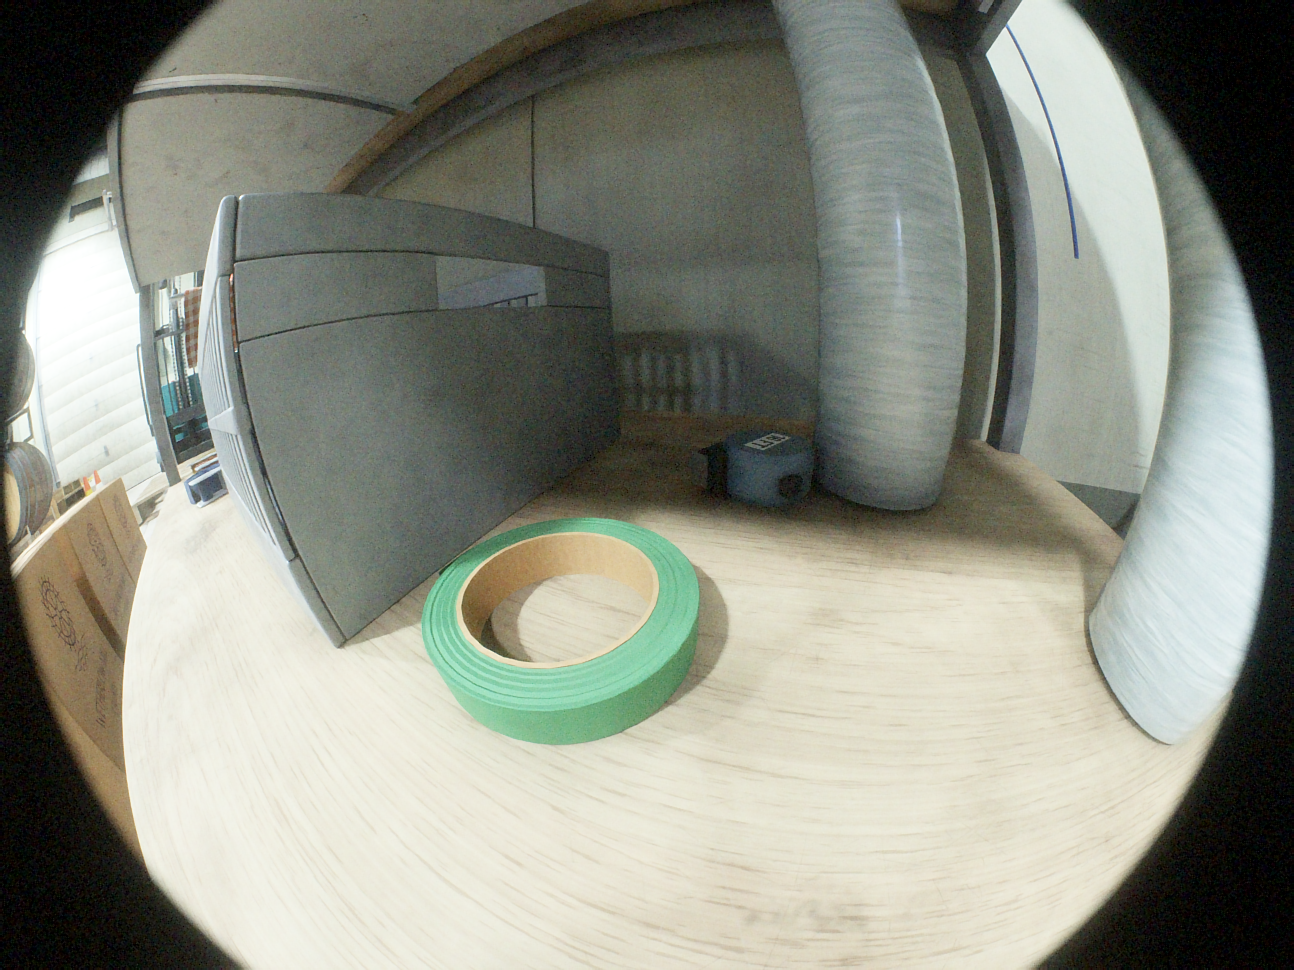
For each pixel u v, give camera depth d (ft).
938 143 0.338
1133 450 0.686
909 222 0.437
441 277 2.050
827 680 0.343
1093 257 0.541
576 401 0.989
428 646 0.329
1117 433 0.750
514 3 0.440
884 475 0.642
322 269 0.311
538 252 0.737
